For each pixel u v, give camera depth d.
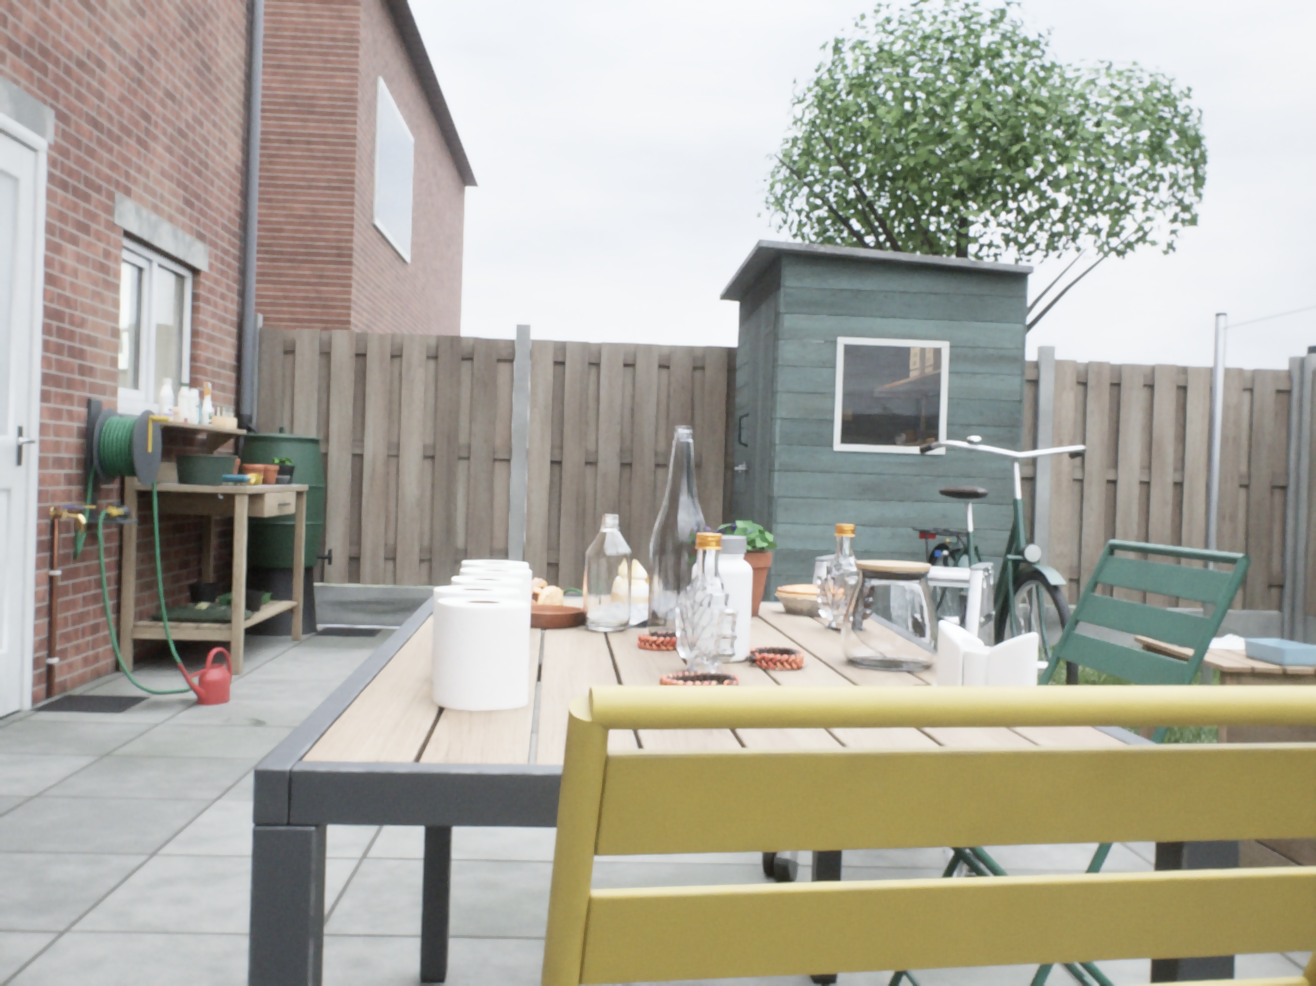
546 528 7.526
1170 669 1.897
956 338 5.874
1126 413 7.709
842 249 5.769
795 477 5.842
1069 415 7.690
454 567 7.508
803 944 0.574
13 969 2.305
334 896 2.755
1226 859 1.010
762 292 6.456
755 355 6.621
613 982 0.566
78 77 4.965
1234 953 0.627
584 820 0.512
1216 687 0.552
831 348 5.843
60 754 3.989
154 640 6.062
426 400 7.510
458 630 1.207
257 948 0.949
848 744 1.109
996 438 5.891
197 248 6.503
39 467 4.731
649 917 0.551
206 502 5.865
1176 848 1.018
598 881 2.913
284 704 4.940
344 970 2.349
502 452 7.520
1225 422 7.743
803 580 5.851
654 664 1.540
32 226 4.609
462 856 3.069
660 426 7.588
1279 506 7.804
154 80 5.808
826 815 0.540
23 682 4.643
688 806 0.525
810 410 5.841
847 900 0.566
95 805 3.410
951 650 1.321
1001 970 2.458
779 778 0.526
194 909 2.644
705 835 0.534
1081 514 7.737
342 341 7.445
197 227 6.504
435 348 7.490
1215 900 0.607
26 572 4.638
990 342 5.883
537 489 7.520
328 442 7.449
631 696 0.494
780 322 5.828
